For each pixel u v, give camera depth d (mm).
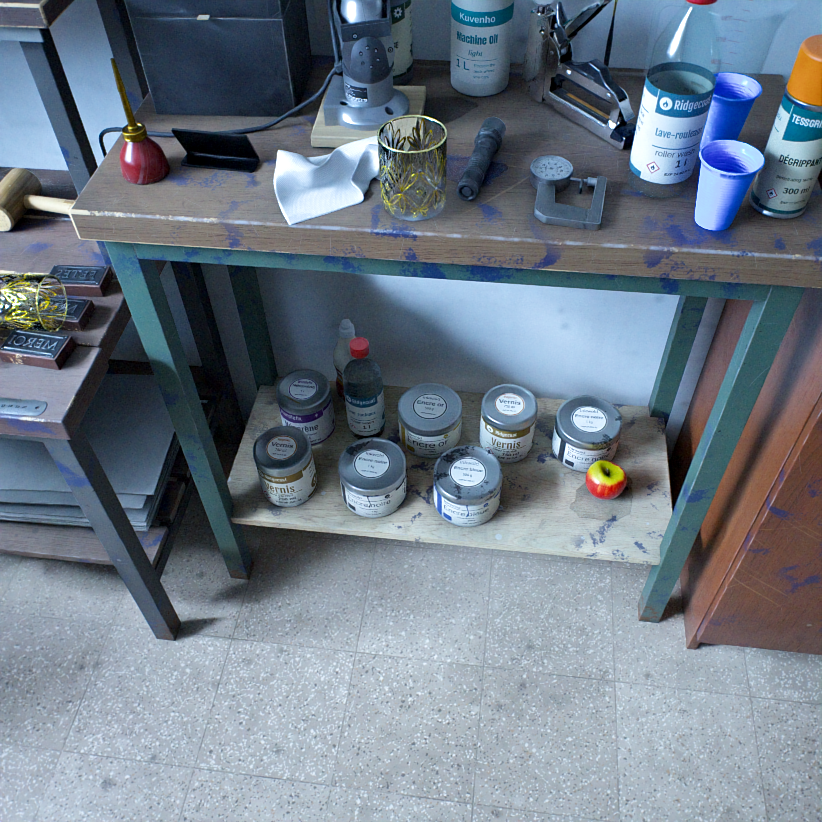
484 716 1524
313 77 1221
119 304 1242
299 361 1828
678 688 1552
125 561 1404
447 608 1669
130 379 1711
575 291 1580
